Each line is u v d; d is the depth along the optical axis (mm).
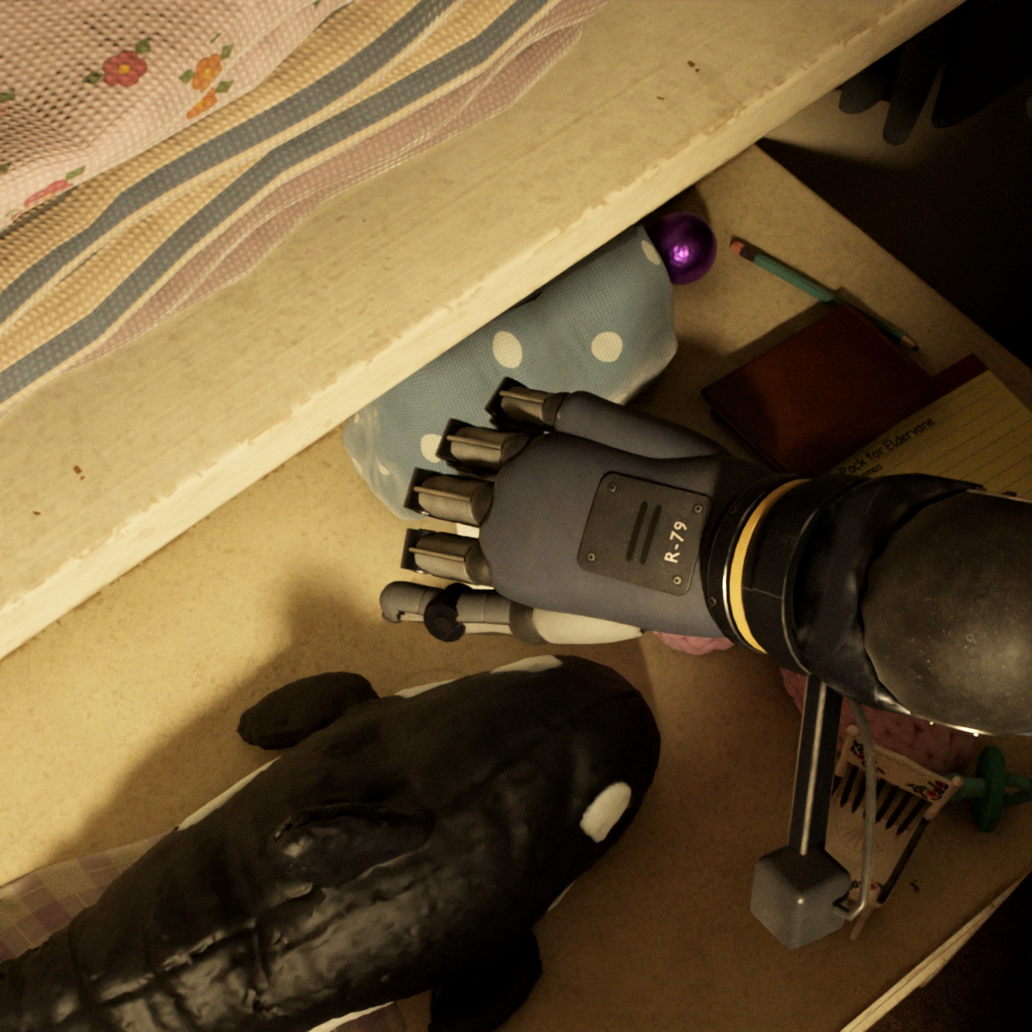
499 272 445
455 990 804
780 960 818
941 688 453
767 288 970
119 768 876
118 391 437
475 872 756
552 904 808
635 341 881
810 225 986
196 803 866
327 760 789
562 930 830
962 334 951
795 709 868
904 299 962
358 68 394
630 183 454
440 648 892
